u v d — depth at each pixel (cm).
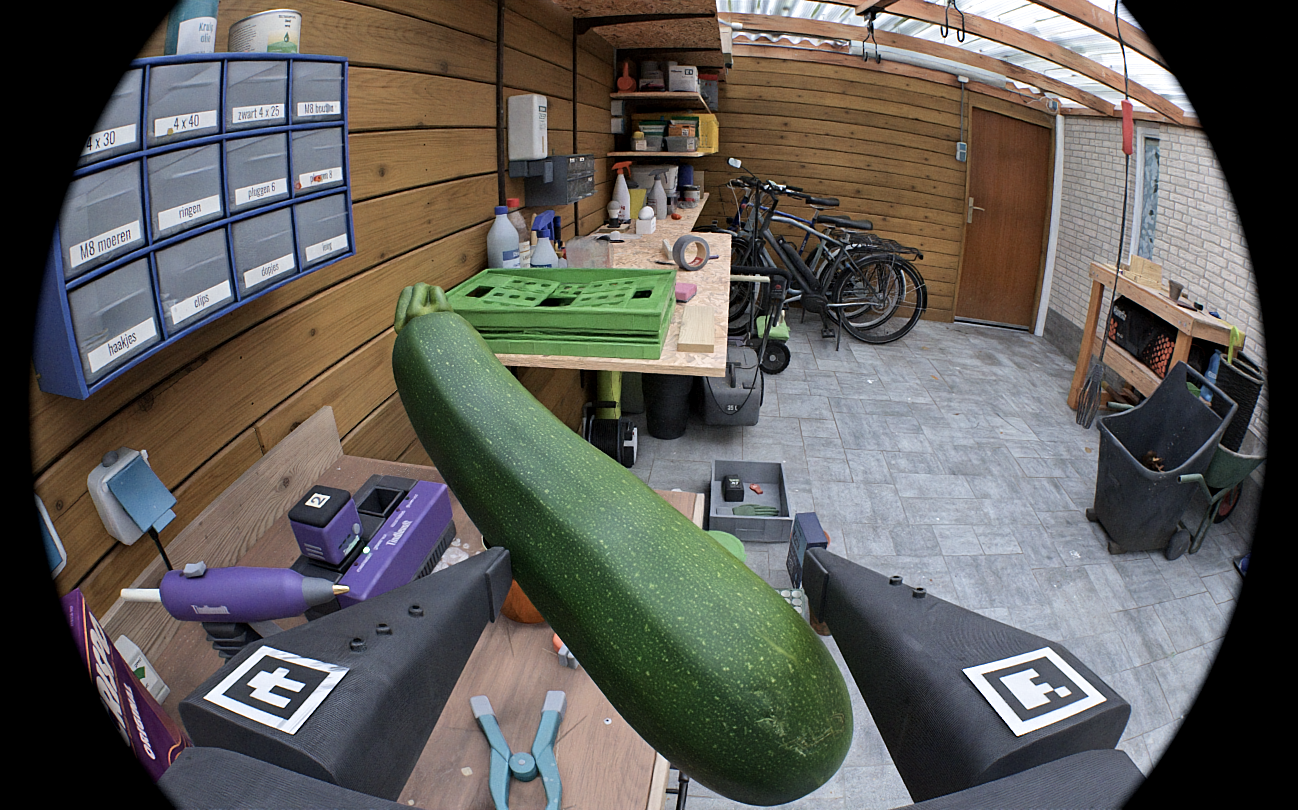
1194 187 193.9
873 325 423.0
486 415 15.3
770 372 345.6
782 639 11.5
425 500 61.9
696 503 75.8
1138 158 258.9
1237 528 162.1
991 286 444.5
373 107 82.5
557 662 51.0
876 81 383.5
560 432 15.4
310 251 54.9
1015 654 6.7
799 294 419.7
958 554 190.4
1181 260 224.2
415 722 7.4
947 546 195.3
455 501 75.1
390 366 102.7
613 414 263.6
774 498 227.3
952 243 432.3
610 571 12.5
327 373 83.1
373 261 92.8
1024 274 432.3
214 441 57.1
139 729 21.8
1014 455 254.2
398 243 100.5
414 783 36.6
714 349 110.2
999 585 171.8
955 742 5.5
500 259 136.7
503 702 46.1
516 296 122.7
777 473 234.8
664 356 106.7
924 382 339.4
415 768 38.0
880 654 8.4
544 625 55.5
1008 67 275.9
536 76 159.1
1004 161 391.8
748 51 389.5
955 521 209.1
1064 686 5.5
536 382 193.9
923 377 346.8
